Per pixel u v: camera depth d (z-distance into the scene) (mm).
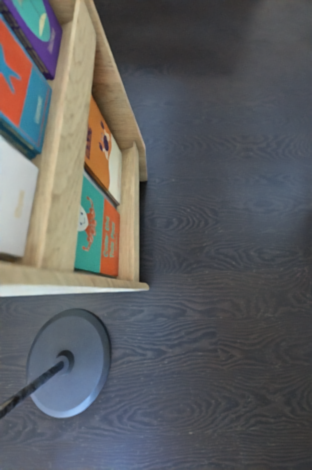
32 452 581
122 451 587
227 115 987
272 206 843
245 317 708
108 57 405
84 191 391
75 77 277
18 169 229
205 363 662
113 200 567
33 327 679
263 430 612
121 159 651
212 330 692
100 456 583
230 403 630
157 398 629
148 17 1200
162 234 792
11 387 626
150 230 795
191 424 611
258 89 1046
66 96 251
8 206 212
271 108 1009
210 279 744
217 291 732
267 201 849
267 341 687
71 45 276
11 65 230
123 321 693
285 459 593
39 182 255
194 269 754
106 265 469
